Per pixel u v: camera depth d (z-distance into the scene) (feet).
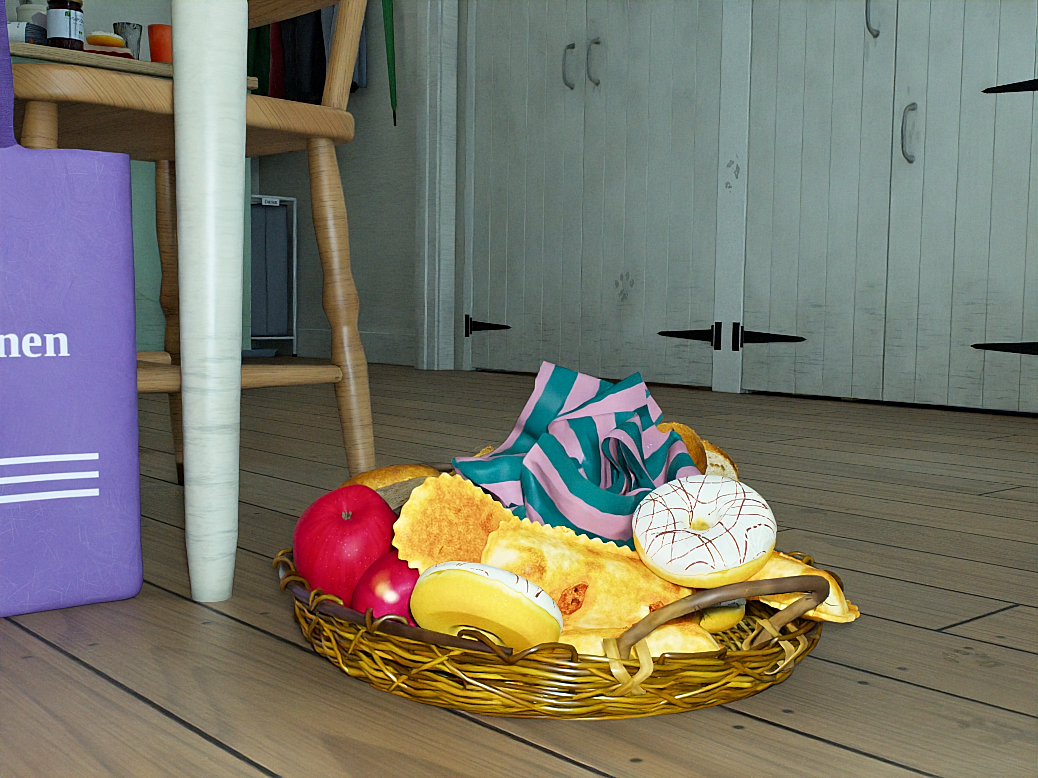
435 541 2.471
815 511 4.844
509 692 2.335
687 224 11.631
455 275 14.284
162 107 3.693
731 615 2.880
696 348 11.607
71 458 3.135
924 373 9.829
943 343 9.695
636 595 2.590
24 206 3.013
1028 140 9.115
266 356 16.684
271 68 16.422
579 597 2.542
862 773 2.131
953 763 2.185
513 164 13.471
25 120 3.523
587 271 12.668
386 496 3.214
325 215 4.221
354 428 4.299
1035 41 9.050
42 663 2.690
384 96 15.219
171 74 10.370
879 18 10.009
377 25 15.272
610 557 2.624
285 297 16.746
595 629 2.518
